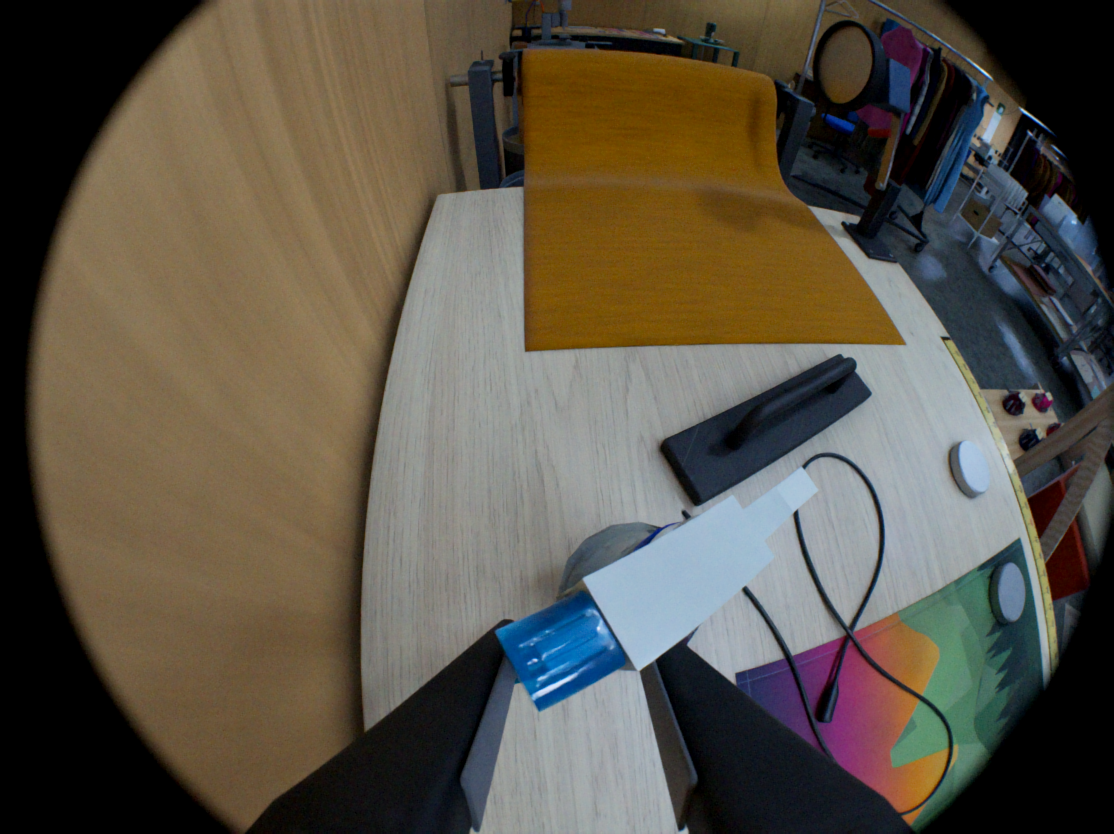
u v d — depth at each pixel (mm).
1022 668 176
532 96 565
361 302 322
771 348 393
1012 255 2908
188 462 119
